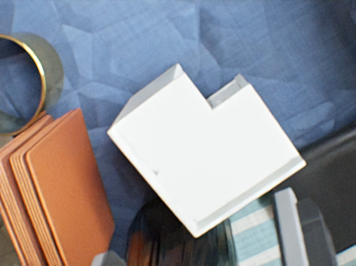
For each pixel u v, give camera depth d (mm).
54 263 199
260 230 308
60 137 226
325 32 265
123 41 265
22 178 186
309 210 123
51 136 214
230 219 305
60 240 196
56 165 212
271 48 267
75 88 274
